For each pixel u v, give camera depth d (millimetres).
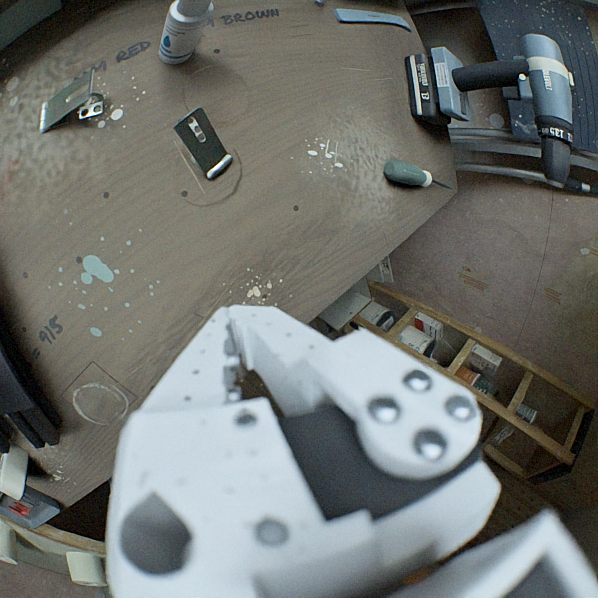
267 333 77
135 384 220
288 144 215
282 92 185
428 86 225
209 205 201
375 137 264
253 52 150
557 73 70
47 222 122
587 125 138
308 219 262
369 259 339
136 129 138
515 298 666
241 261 240
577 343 464
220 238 219
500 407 663
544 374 632
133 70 107
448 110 226
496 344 839
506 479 1164
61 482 180
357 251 321
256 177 213
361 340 54
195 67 135
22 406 108
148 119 139
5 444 98
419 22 289
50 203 118
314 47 172
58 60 56
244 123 184
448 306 1025
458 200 662
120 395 213
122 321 193
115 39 78
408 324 1180
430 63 203
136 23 78
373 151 271
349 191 276
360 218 302
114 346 195
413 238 961
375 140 265
